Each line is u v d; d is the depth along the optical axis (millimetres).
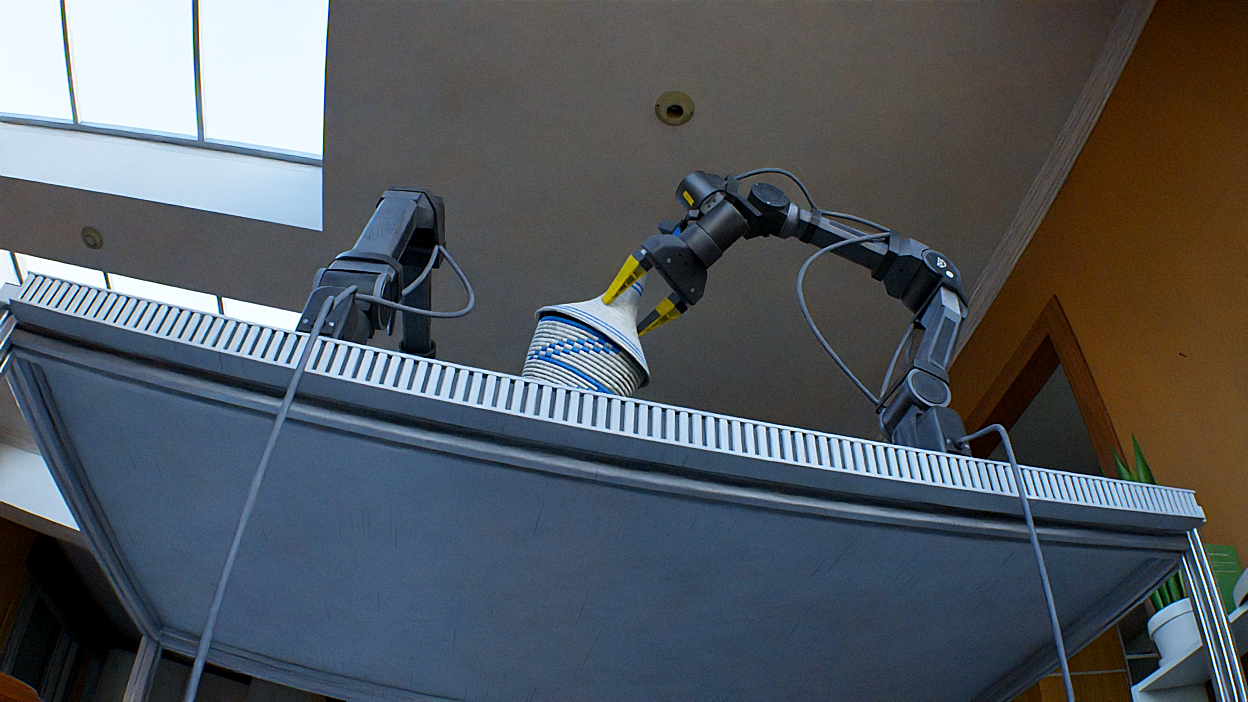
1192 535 842
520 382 727
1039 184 2284
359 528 880
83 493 873
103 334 656
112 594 4801
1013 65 2037
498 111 2241
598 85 2177
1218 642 729
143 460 827
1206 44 1562
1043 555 887
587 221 2495
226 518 895
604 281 2655
